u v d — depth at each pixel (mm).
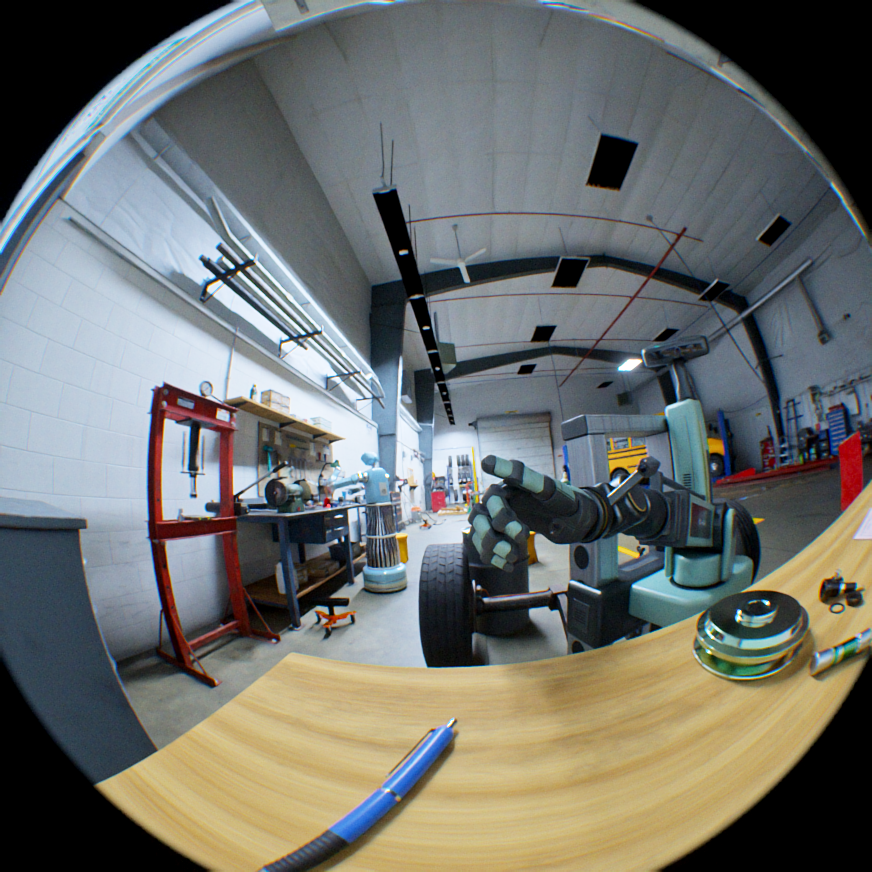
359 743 90
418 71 1955
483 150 3809
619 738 68
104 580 818
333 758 77
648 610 500
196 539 1708
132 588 1014
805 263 2272
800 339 3948
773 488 3479
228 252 1731
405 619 2059
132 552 1099
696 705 63
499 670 156
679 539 359
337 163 3674
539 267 7253
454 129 3289
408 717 114
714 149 1931
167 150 809
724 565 392
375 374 7293
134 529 1159
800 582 89
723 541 416
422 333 6526
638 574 606
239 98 1246
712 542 423
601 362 15194
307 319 3009
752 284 5464
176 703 624
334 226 4941
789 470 3702
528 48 1335
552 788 52
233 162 1771
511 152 3846
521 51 1431
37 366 454
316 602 1876
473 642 1618
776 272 4064
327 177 3934
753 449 7139
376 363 7336
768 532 1765
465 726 104
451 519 9042
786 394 5167
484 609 1393
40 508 202
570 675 134
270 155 2397
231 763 53
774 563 1163
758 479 4606
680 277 6713
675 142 2430
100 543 866
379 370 7296
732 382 8202
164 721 464
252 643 1458
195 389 1848
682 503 373
